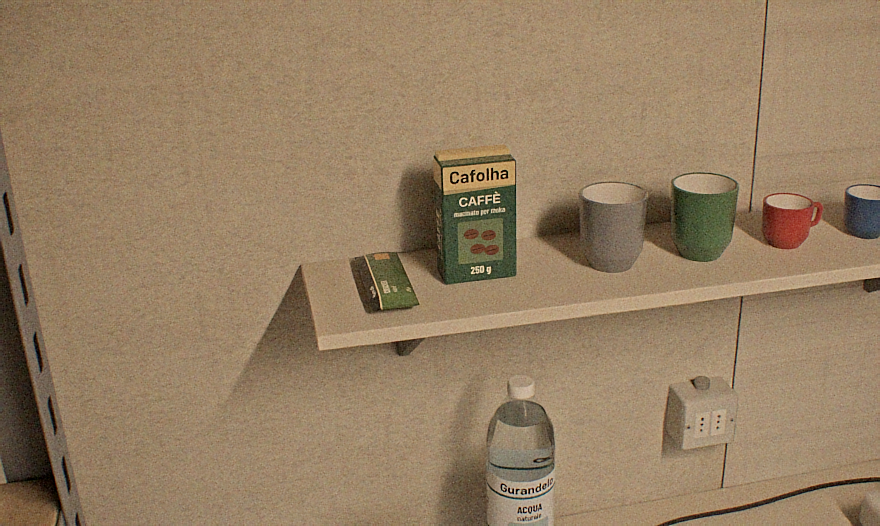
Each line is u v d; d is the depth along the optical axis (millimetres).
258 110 1175
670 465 1506
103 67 1120
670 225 1231
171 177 1185
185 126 1165
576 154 1277
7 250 473
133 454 1318
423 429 1392
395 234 1271
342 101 1191
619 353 1408
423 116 1218
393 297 1123
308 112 1188
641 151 1294
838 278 1188
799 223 1218
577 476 1478
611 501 1510
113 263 1212
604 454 1472
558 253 1257
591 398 1428
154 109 1150
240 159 1194
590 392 1424
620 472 1491
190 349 1276
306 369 1320
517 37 1203
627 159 1294
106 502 1339
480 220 1162
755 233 1292
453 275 1182
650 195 1321
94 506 1338
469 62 1203
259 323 1281
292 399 1333
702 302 1403
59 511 538
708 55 1260
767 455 1538
